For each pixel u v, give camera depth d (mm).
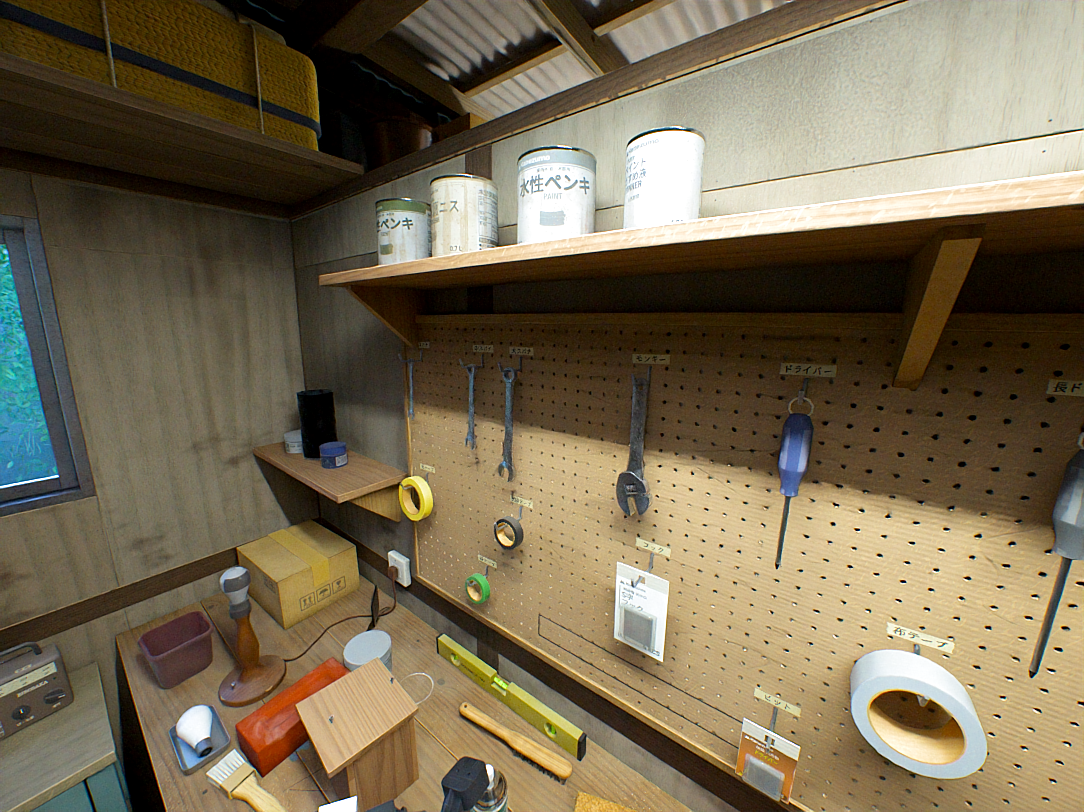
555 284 716
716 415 547
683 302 585
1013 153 370
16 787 752
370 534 1292
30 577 946
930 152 405
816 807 538
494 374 793
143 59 710
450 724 855
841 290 469
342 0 958
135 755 1146
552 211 515
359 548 1357
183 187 1085
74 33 641
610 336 627
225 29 800
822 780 528
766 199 501
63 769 788
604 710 794
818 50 444
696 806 697
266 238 1262
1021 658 393
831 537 483
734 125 507
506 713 883
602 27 1243
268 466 1357
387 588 1280
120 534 1071
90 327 980
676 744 702
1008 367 371
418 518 940
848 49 428
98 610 1050
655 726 677
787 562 518
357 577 1289
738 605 566
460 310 875
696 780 688
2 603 914
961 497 405
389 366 1076
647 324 582
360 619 1164
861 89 427
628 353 613
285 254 1316
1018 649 394
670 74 542
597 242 417
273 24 1287
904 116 412
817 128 459
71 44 646
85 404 989
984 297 397
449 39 1368
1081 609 363
